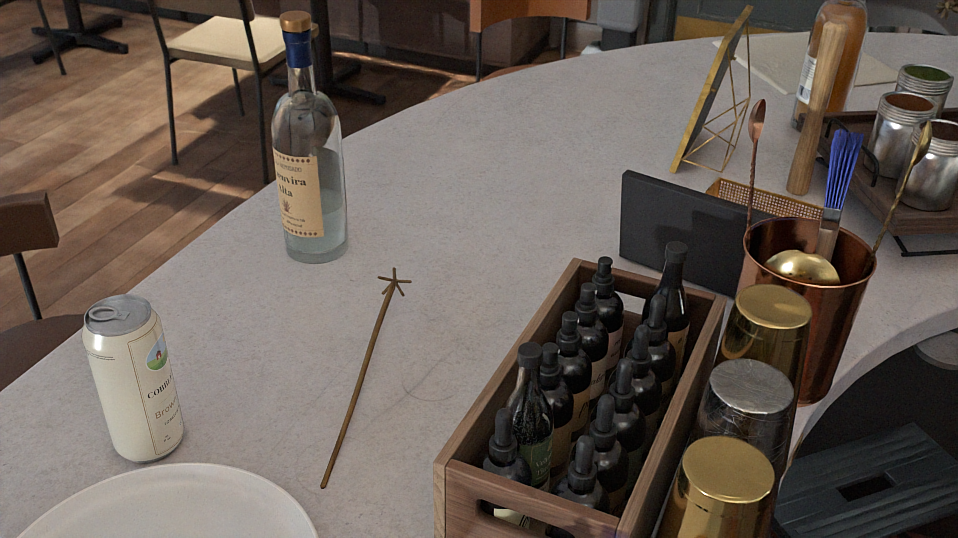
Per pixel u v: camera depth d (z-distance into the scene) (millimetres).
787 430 723
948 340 1106
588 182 1325
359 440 898
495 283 1117
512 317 1062
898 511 1618
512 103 1542
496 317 1062
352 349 1010
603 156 1392
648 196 1073
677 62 1702
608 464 741
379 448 889
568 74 1647
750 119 842
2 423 908
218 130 3828
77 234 3161
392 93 4162
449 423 919
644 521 729
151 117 3918
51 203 3326
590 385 861
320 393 952
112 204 3328
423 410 933
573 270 939
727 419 709
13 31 4709
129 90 4140
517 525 732
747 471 647
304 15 1003
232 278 1116
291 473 861
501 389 804
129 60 4424
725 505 627
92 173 3513
